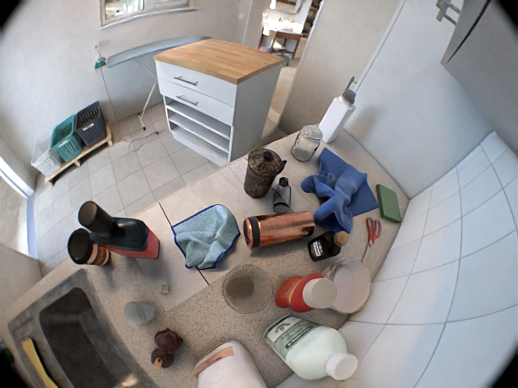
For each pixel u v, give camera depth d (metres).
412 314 0.201
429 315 0.161
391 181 0.702
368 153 0.761
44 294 0.181
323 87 1.375
